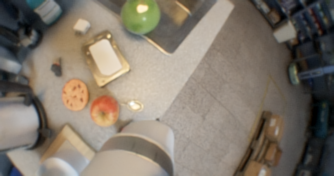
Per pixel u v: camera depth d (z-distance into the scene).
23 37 0.204
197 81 1.421
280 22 2.022
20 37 0.192
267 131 1.396
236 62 1.634
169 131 0.139
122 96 0.338
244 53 1.717
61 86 0.297
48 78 0.288
